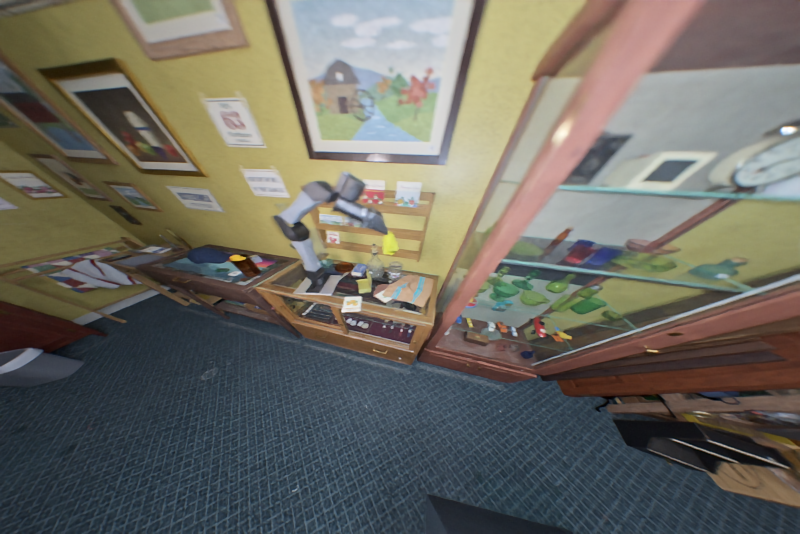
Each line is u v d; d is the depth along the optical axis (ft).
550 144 0.888
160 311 5.657
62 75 2.224
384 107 1.718
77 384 3.758
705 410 2.553
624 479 2.841
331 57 1.552
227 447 3.004
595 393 3.369
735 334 2.012
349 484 2.699
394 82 1.573
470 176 2.002
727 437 2.524
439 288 3.708
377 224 1.827
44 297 4.473
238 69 1.792
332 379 4.025
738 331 2.005
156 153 2.834
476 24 1.234
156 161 2.961
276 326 5.292
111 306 5.481
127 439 3.047
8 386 3.682
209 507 2.476
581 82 0.767
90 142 2.957
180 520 2.378
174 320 5.357
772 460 2.330
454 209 2.339
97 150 3.056
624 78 0.662
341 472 2.802
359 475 2.781
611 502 2.635
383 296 2.698
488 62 1.379
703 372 2.362
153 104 2.238
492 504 2.582
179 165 2.904
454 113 1.601
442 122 1.696
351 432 3.230
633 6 0.593
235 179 2.864
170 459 2.861
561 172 0.915
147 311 5.638
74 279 4.616
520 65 1.353
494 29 1.264
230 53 1.715
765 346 2.015
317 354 4.549
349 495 2.608
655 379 2.736
